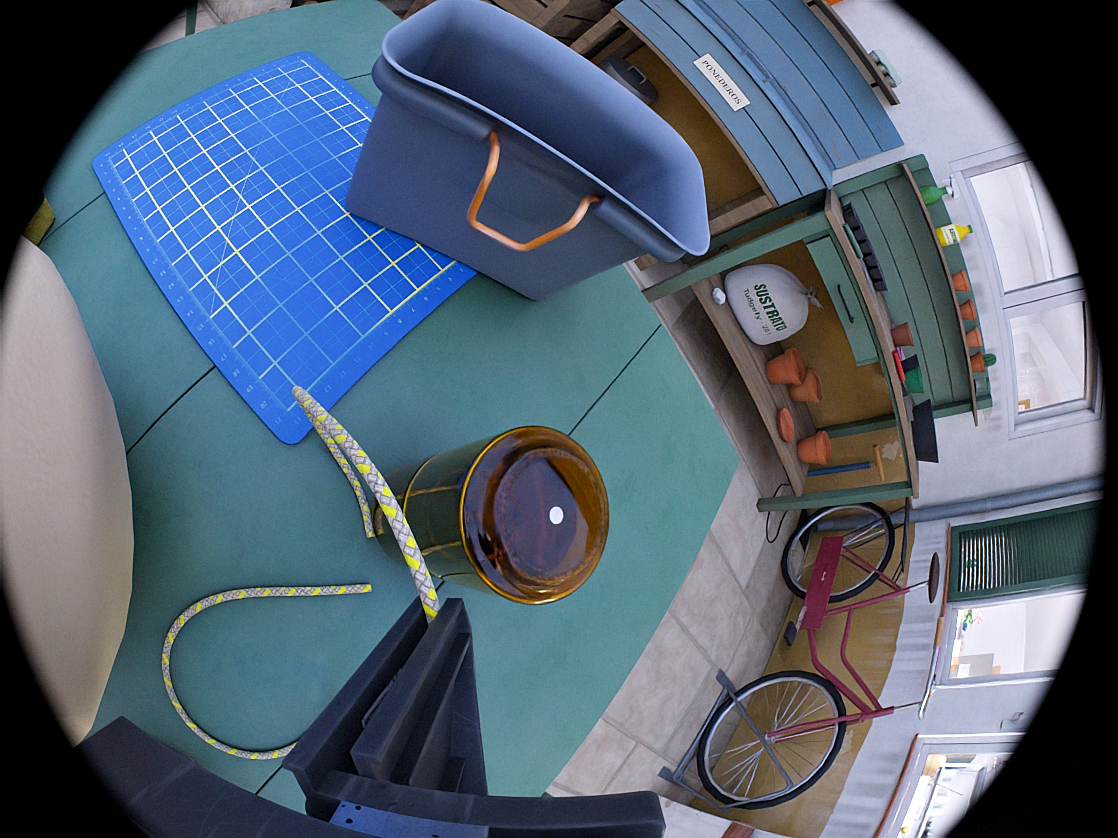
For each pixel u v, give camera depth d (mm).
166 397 168
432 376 269
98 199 122
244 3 529
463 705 102
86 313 129
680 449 406
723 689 1629
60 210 100
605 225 218
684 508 398
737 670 1725
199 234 178
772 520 2053
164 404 167
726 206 1554
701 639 1573
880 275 1123
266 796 149
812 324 1714
